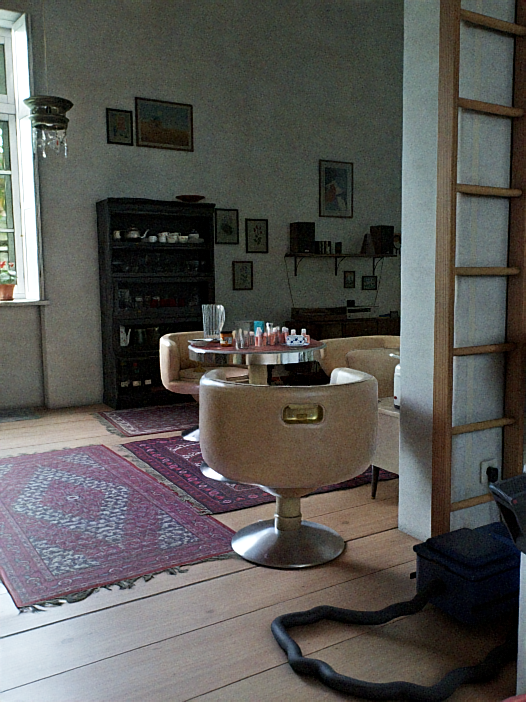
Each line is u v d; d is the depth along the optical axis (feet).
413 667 5.535
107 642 5.972
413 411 8.158
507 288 7.798
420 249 7.867
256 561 7.547
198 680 5.391
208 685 5.323
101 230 16.766
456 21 6.643
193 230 18.038
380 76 21.597
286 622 6.127
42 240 16.422
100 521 8.893
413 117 7.827
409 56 7.820
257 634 6.075
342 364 12.652
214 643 5.934
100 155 16.994
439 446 7.205
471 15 6.835
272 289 20.115
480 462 7.817
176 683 5.355
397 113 22.116
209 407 7.394
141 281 16.846
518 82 7.442
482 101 7.300
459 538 6.535
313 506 9.455
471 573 5.946
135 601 6.725
